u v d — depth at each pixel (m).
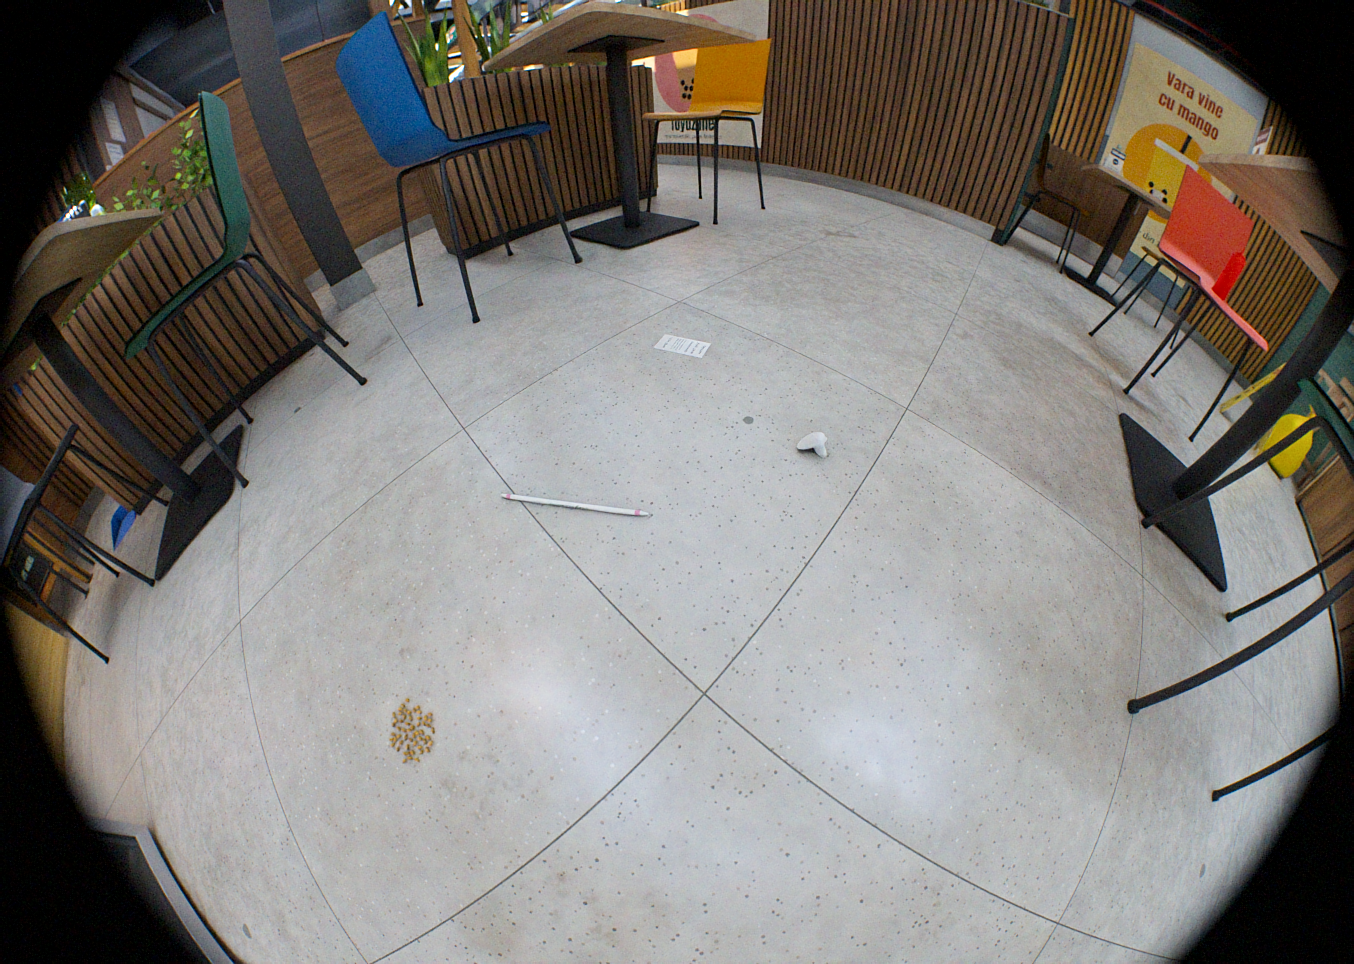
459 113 0.817
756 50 0.918
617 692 0.334
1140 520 0.402
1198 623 0.246
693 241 1.149
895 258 1.108
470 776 0.268
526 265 1.089
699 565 0.423
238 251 0.368
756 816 0.253
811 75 1.539
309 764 0.232
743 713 0.319
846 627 0.367
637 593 0.403
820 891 0.197
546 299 0.891
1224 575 0.260
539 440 0.559
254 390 0.779
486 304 0.909
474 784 0.263
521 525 0.462
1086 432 0.551
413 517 0.470
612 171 1.435
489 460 0.536
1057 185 1.344
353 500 0.490
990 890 0.151
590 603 0.396
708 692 0.333
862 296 0.873
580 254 1.113
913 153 1.535
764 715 0.316
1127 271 1.625
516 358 0.714
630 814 0.257
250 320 0.663
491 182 1.088
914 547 0.423
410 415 0.618
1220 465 0.282
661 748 0.299
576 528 0.458
